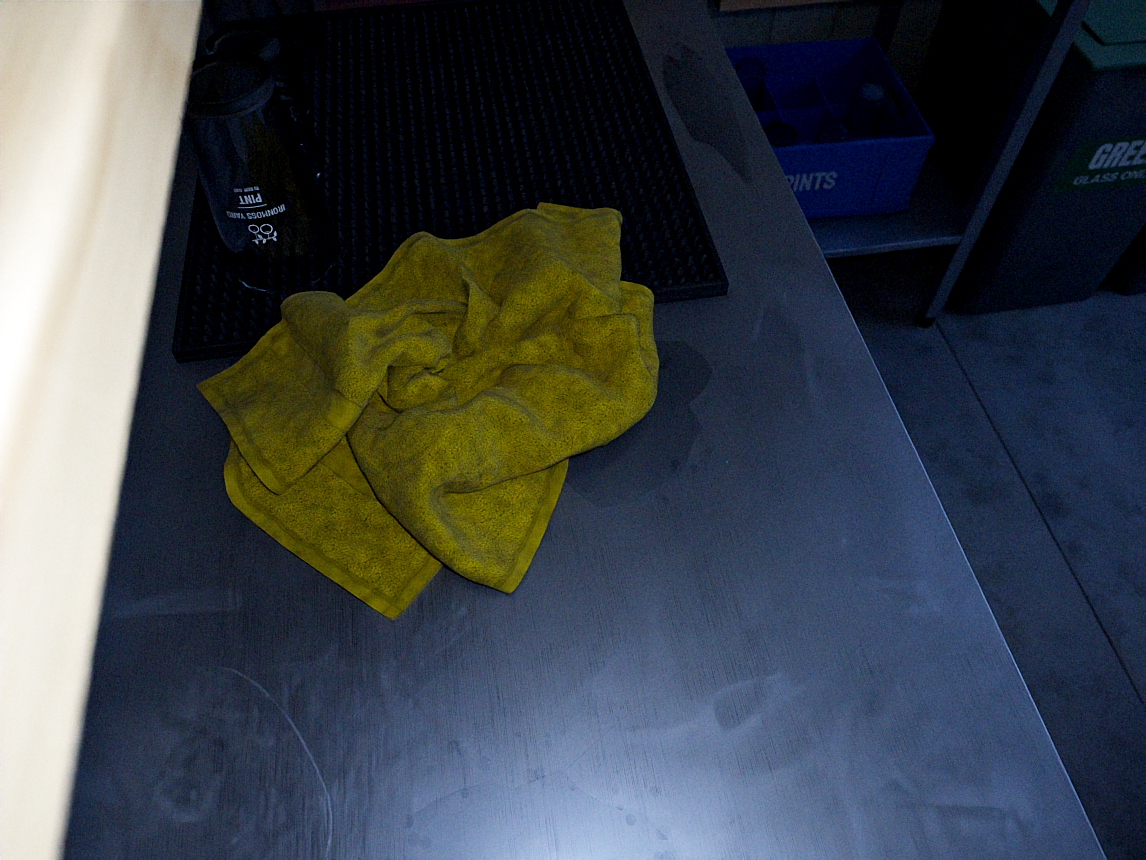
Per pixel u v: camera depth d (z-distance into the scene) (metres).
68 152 0.108
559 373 0.578
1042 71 1.360
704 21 0.903
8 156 0.106
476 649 0.506
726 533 0.550
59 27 0.123
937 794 0.457
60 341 0.098
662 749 0.472
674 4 0.923
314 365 0.597
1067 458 1.660
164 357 0.638
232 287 0.672
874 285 1.933
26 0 0.128
